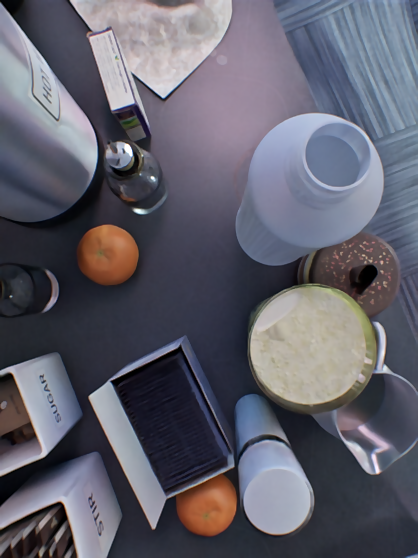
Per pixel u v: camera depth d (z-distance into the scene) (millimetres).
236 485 398
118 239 360
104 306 405
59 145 299
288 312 256
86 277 407
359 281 330
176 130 412
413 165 1277
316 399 254
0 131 231
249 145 411
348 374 254
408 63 1290
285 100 413
